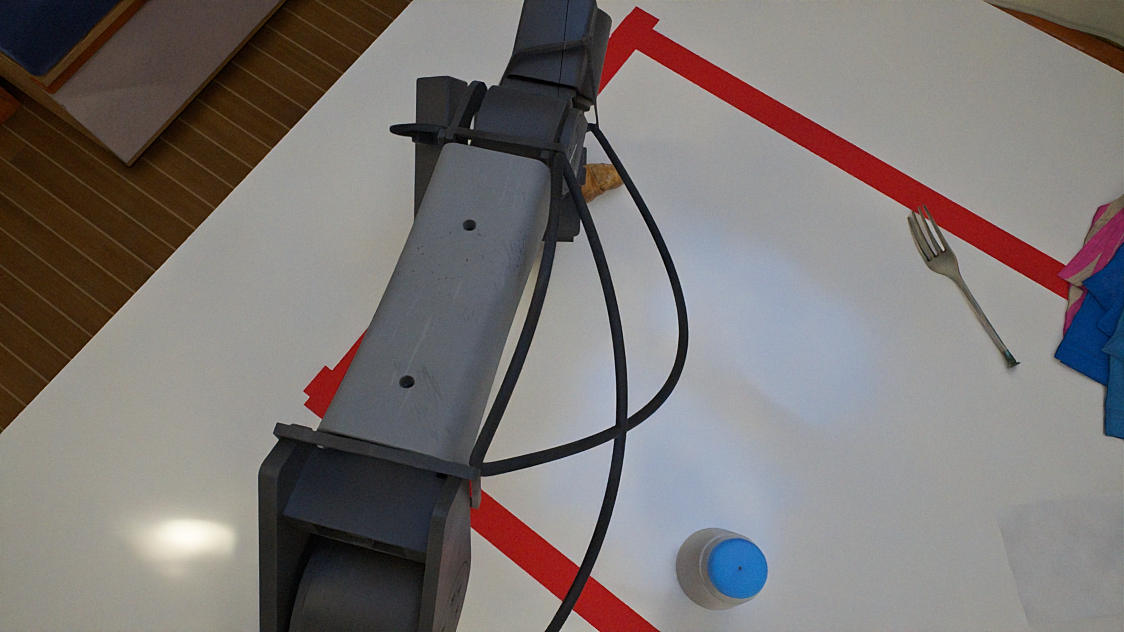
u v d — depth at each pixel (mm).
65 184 1720
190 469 676
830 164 740
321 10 1834
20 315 1630
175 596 644
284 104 1761
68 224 1690
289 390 694
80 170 1729
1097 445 652
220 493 668
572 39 493
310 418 685
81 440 687
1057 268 700
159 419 690
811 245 716
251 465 675
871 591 625
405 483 336
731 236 722
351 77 790
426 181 593
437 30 803
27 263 1665
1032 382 670
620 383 379
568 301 709
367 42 1802
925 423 663
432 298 375
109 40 1454
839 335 689
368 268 726
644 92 772
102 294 1637
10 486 677
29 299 1640
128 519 665
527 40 497
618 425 375
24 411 697
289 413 687
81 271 1655
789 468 656
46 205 1706
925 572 628
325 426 333
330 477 337
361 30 1813
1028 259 704
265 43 1812
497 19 805
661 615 625
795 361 684
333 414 336
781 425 667
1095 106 747
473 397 351
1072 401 664
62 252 1670
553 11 494
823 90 764
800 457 659
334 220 742
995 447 655
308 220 743
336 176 757
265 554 333
